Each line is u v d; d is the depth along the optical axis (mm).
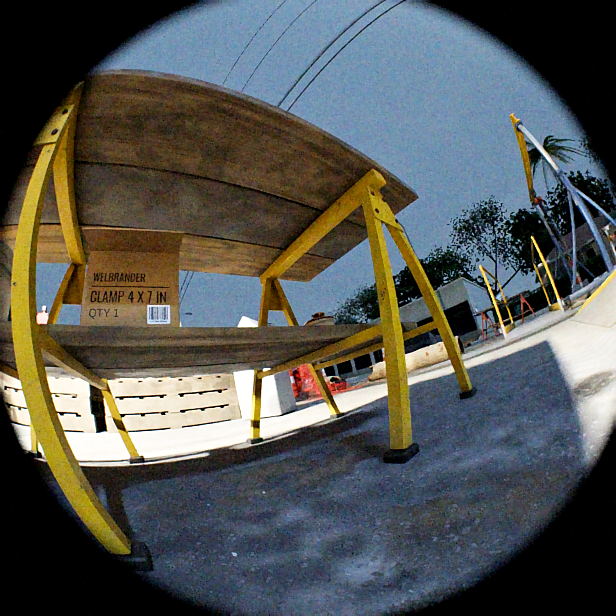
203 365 552
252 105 422
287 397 1925
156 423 1557
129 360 368
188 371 597
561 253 3560
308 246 986
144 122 356
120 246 393
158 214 650
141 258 439
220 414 1929
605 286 827
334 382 3888
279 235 952
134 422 1443
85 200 459
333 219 848
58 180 309
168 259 476
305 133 535
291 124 499
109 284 379
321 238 1041
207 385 1967
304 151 593
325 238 1047
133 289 409
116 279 392
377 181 695
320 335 544
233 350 452
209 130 452
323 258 1215
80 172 370
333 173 696
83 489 101
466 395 644
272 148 560
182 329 365
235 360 563
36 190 137
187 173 552
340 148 603
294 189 731
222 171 587
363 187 713
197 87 333
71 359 264
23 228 123
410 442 386
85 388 1264
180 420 1694
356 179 738
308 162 635
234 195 689
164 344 337
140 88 271
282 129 509
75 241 522
